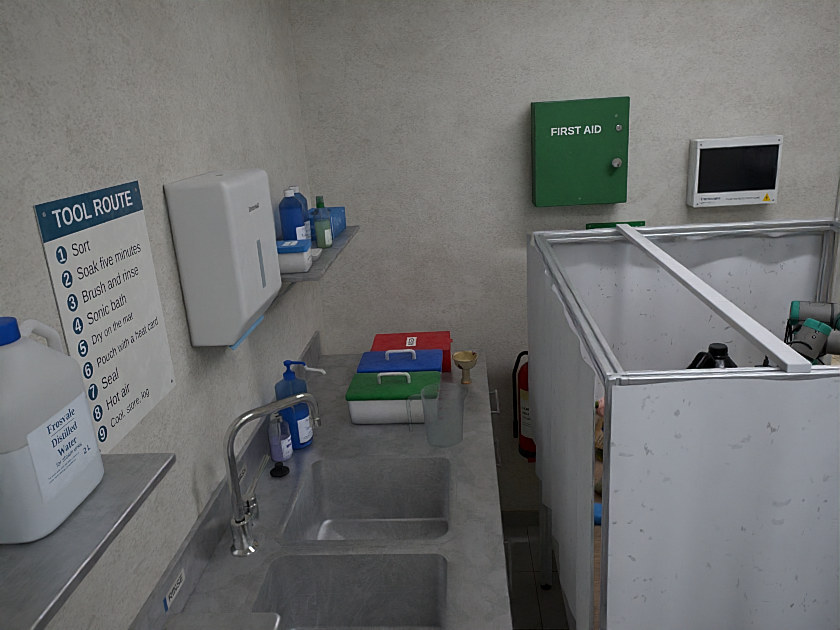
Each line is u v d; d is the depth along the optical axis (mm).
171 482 1266
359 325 2657
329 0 2299
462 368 2157
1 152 837
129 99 1167
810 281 2146
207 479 1436
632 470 1029
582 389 1114
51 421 674
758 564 1065
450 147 2424
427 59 2337
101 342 1039
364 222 2528
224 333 1360
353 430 1921
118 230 1104
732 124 2339
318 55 2356
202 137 1488
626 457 1022
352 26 2320
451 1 2276
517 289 2571
